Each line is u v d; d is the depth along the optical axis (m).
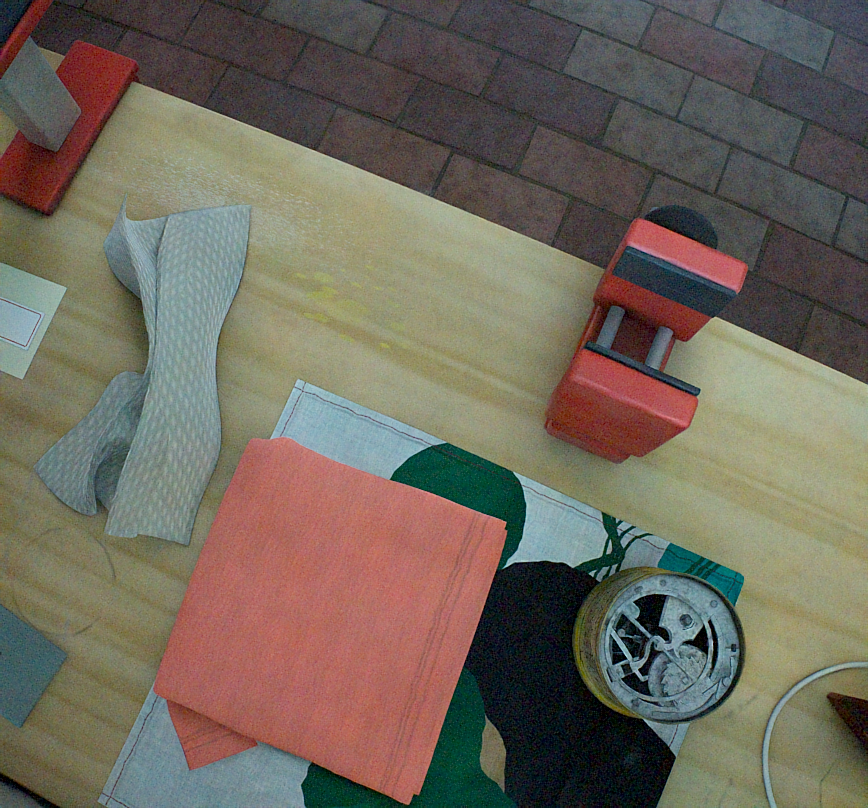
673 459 0.567
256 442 0.546
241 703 0.515
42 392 0.574
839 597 0.547
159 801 0.517
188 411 0.537
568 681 0.534
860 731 0.514
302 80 1.612
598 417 0.477
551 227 1.548
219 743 0.523
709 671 0.486
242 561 0.538
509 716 0.530
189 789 0.519
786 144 1.590
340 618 0.534
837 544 0.555
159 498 0.534
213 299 0.565
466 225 0.601
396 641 0.536
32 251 0.596
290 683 0.525
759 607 0.546
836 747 0.527
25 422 0.570
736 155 1.583
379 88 1.608
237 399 0.574
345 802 0.518
